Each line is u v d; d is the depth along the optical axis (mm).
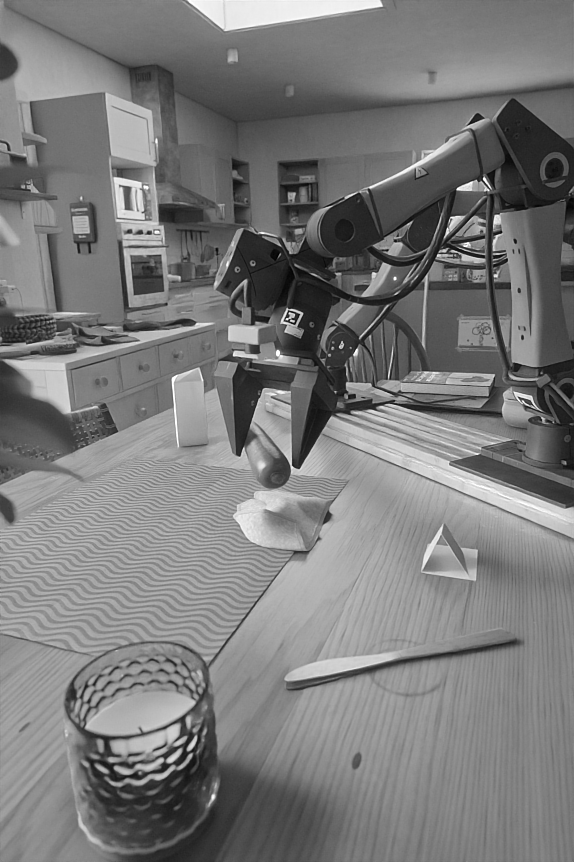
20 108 4088
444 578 651
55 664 530
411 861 350
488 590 625
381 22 4383
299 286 669
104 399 1947
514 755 421
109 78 4996
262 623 581
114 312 4397
